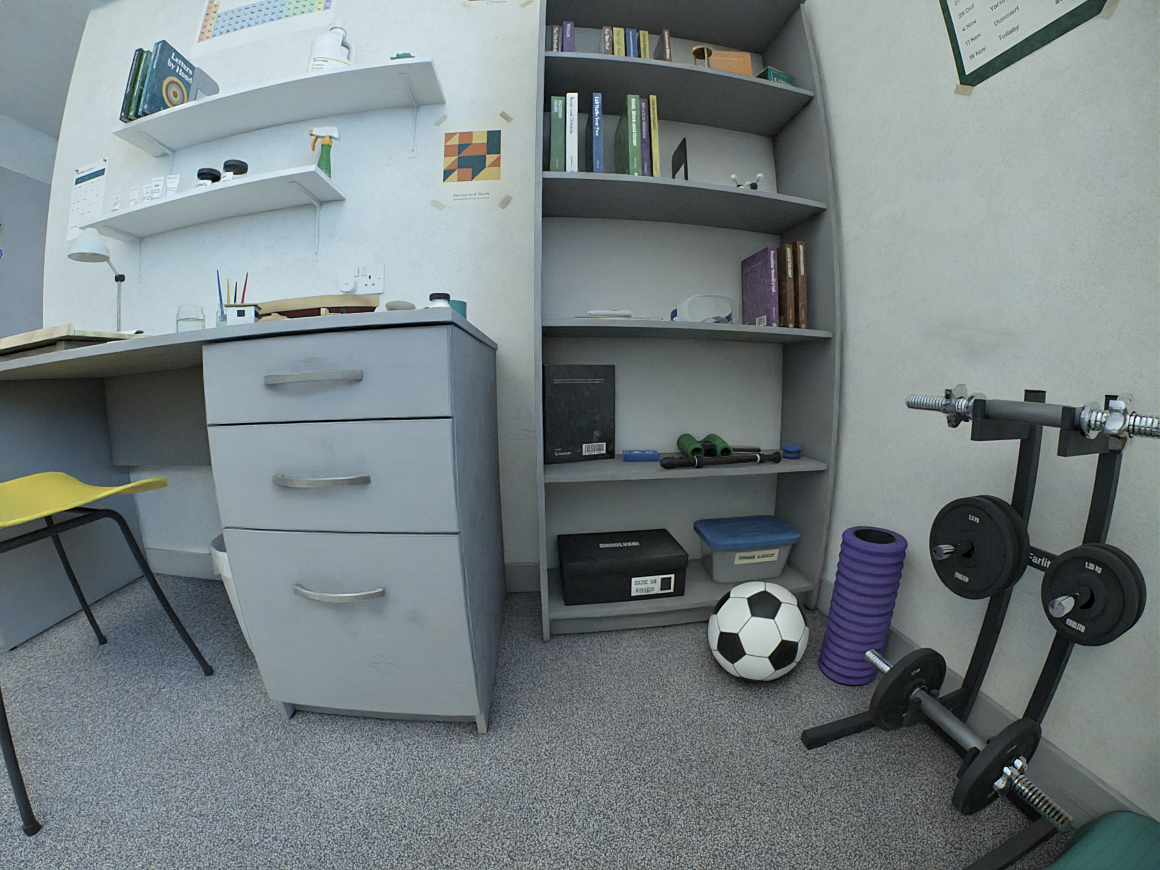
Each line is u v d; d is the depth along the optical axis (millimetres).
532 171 1089
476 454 778
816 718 663
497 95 1041
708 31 988
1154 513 294
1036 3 306
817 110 871
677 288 1147
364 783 524
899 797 451
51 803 286
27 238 1194
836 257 922
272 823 410
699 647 939
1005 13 359
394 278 1090
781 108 948
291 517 561
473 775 572
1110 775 274
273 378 512
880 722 521
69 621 714
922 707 486
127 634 744
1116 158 288
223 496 543
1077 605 299
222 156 956
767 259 988
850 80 773
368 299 691
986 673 529
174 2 804
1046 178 398
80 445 836
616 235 1109
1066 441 307
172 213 861
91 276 935
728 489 1245
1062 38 295
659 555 1022
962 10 429
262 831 392
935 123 579
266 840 380
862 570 712
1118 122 269
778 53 973
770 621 732
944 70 517
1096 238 346
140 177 915
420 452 571
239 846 357
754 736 643
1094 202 336
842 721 613
